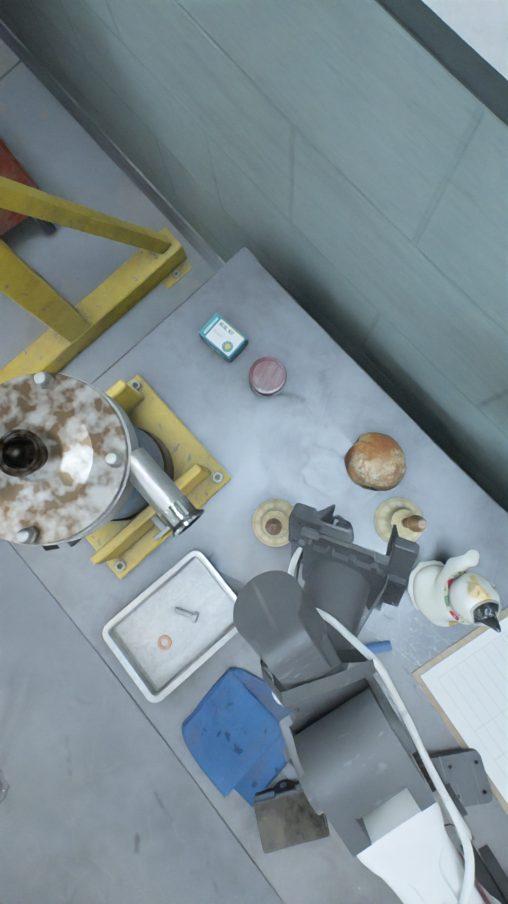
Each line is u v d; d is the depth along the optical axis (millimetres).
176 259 1590
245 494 922
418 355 893
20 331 1648
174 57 848
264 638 369
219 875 1423
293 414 935
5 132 1732
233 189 1038
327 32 533
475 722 850
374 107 551
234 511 920
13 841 1467
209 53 749
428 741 855
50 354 1538
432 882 371
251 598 399
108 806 1461
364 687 404
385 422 922
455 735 851
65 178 1701
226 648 892
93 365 1620
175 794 1453
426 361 885
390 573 491
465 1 400
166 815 1449
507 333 644
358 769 354
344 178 687
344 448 921
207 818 1441
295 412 935
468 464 1096
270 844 824
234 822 859
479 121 460
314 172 737
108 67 1140
